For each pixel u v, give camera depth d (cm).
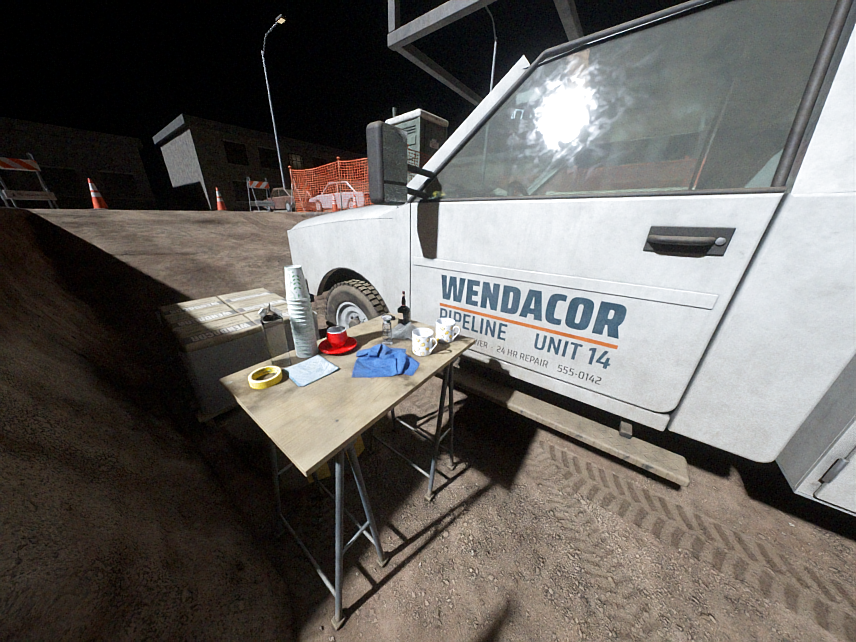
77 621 59.3
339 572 80.7
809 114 67.6
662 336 93.8
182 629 71.4
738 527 117.2
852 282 67.2
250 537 109.5
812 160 67.1
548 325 117.3
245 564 94.3
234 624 78.0
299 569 102.2
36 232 412.6
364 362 93.7
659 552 108.2
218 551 92.6
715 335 86.3
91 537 70.3
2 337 112.6
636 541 111.7
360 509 122.9
